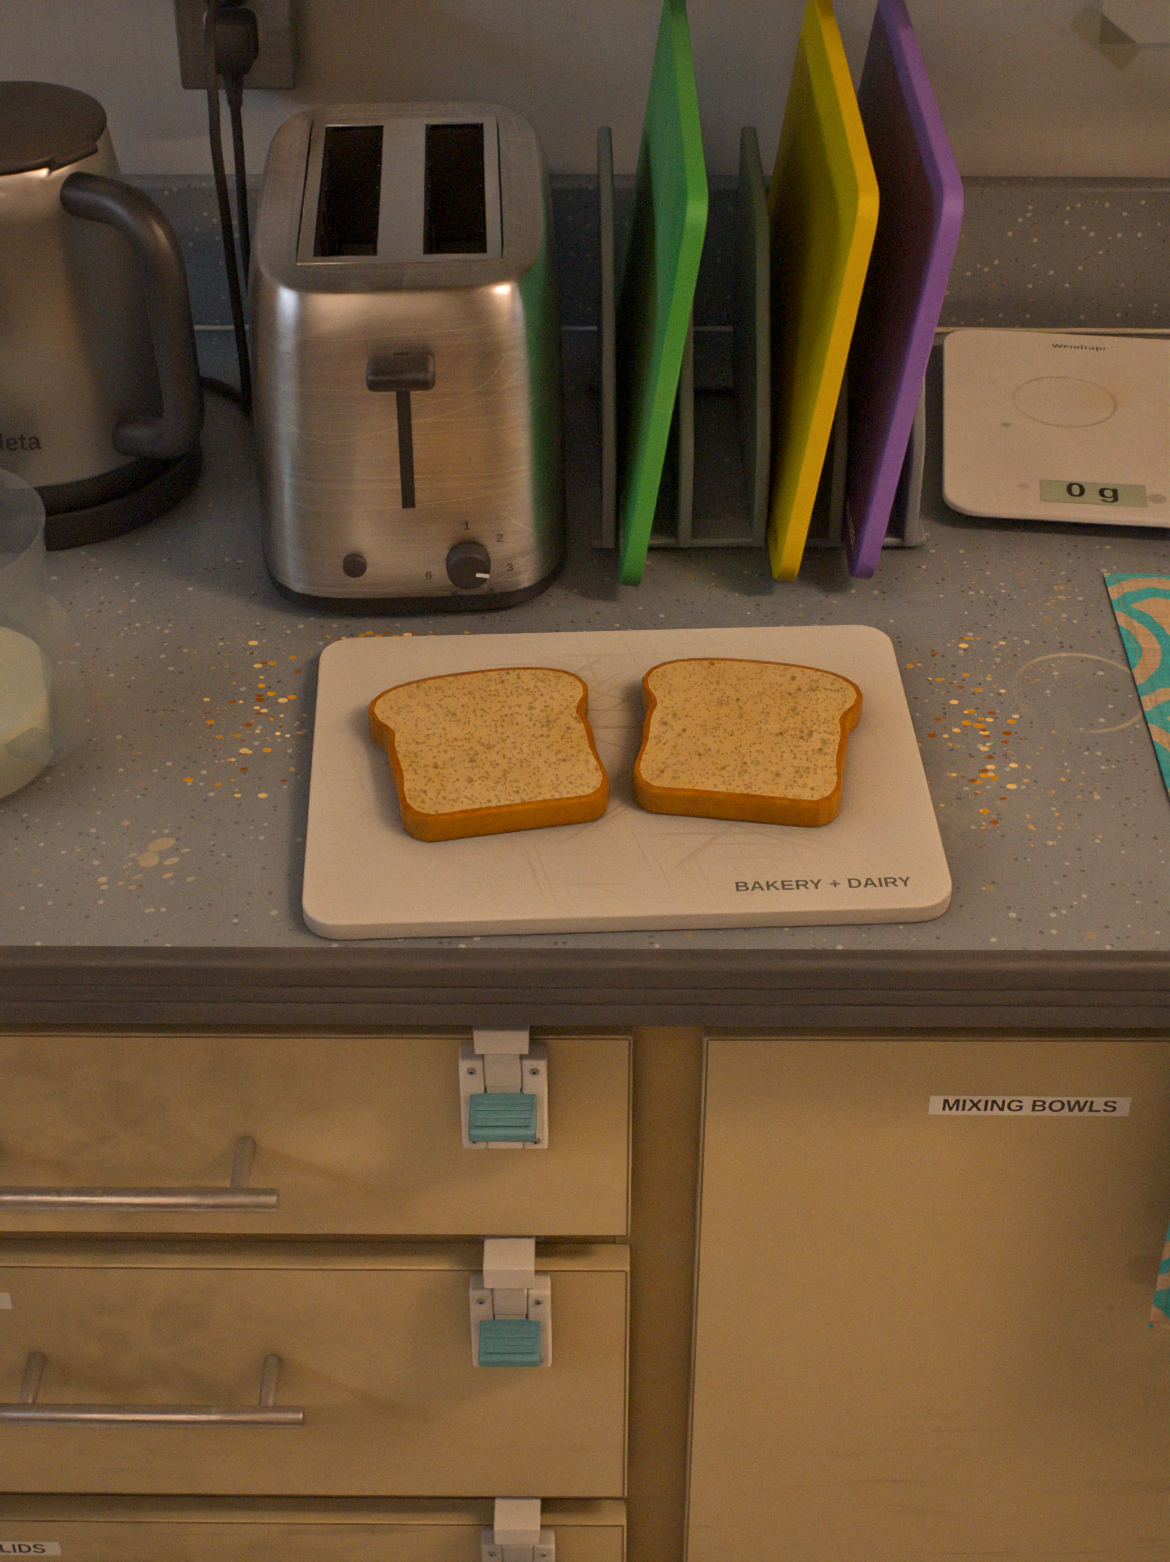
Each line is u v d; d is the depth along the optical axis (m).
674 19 1.384
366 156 1.396
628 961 1.115
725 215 1.547
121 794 1.211
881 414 1.302
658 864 1.152
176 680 1.288
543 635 1.301
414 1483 1.394
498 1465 1.384
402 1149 1.228
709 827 1.173
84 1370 1.335
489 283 1.231
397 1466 1.385
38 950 1.120
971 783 1.218
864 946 1.123
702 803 1.173
